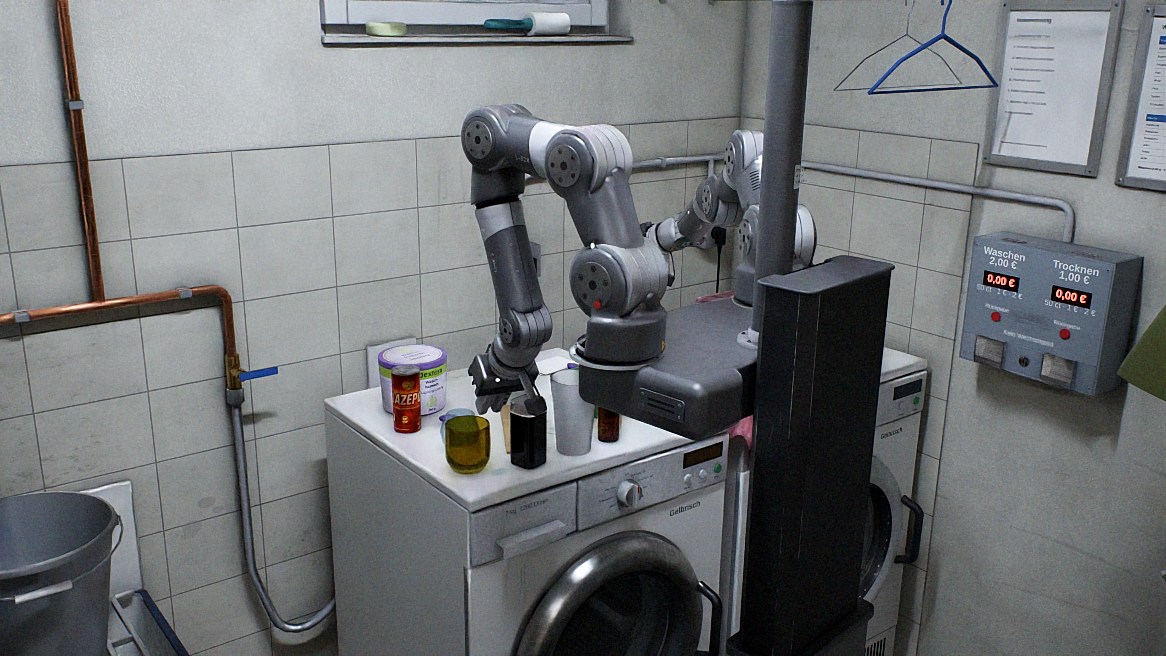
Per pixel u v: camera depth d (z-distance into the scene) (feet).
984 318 7.224
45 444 6.284
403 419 6.350
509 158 4.640
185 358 6.679
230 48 6.411
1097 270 6.537
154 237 6.383
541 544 5.799
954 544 8.163
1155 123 6.451
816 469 4.504
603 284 4.366
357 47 6.908
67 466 6.393
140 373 6.528
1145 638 7.059
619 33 8.364
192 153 6.410
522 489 5.735
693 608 6.666
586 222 4.400
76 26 5.872
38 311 5.999
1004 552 7.817
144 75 6.149
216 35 6.343
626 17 8.265
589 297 4.432
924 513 8.319
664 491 6.442
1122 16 6.518
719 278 9.529
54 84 5.874
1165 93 6.378
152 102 6.211
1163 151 6.441
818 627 4.843
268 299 6.925
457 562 5.760
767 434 4.466
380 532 6.552
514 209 4.837
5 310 5.977
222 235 6.635
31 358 6.122
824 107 8.475
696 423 4.273
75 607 5.626
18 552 6.147
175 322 6.585
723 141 9.145
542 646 5.926
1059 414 7.283
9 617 5.422
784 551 4.546
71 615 5.622
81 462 6.438
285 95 6.689
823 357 4.341
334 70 6.849
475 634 5.794
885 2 7.859
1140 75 6.455
